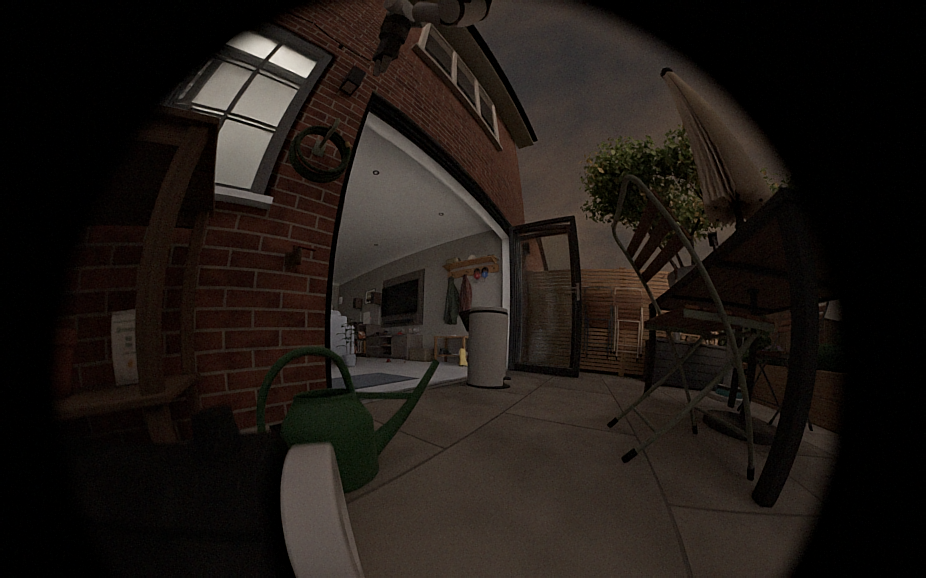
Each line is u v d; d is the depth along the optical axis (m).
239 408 0.559
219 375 0.492
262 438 0.161
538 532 0.286
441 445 0.632
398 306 4.479
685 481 0.304
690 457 0.392
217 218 0.362
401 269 4.479
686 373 1.533
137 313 0.107
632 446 0.543
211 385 0.468
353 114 0.585
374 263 4.890
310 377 0.798
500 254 3.102
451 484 0.438
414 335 4.087
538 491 0.399
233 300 0.499
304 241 0.669
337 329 2.778
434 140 1.120
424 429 0.754
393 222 3.020
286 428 0.325
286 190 0.531
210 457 0.105
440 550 0.261
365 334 5.176
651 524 0.231
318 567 0.101
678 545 0.163
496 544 0.270
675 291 0.726
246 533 0.085
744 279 0.321
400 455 0.559
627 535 0.229
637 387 1.647
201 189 0.204
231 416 0.130
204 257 0.372
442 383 1.672
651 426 0.456
